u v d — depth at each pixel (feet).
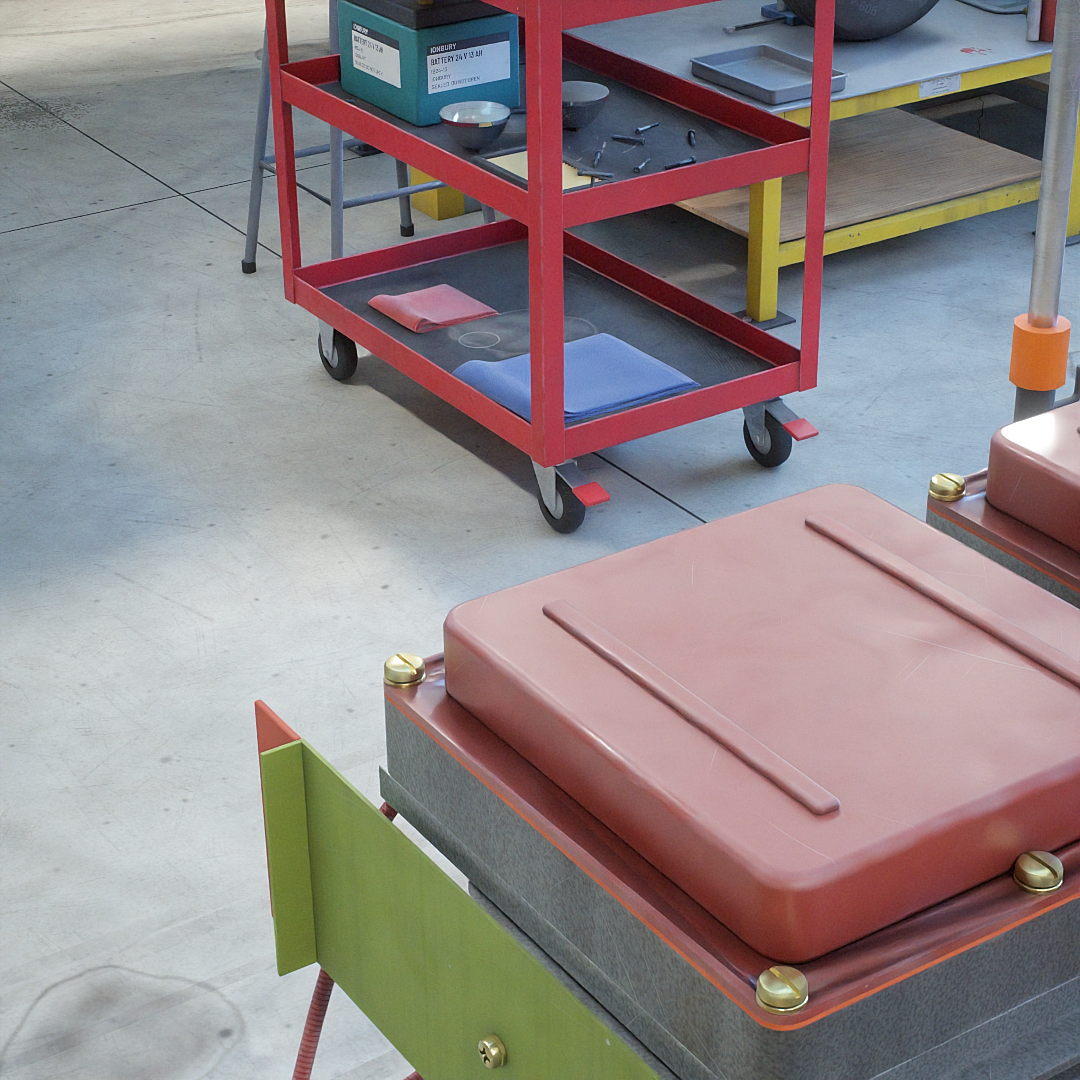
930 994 1.917
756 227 13.320
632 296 12.744
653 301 12.671
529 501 11.547
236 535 11.258
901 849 1.895
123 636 10.392
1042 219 5.866
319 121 17.207
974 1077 1.985
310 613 10.559
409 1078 3.246
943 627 2.198
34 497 11.655
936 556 2.325
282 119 12.260
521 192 10.399
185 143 16.776
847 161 14.773
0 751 9.554
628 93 12.192
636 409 11.060
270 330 13.583
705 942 1.910
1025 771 1.978
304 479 11.801
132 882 8.730
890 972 1.874
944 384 12.769
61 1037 7.931
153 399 12.718
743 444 12.110
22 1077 7.753
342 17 12.063
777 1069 1.852
